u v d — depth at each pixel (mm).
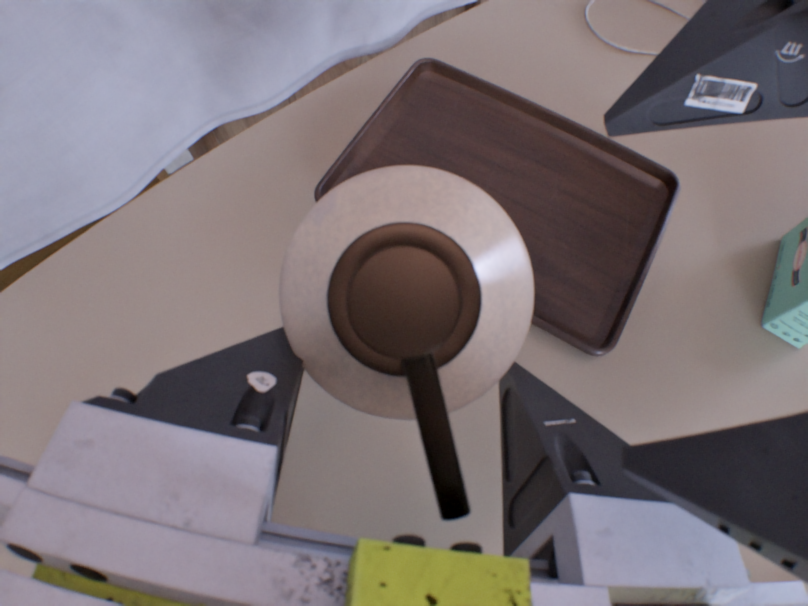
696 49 119
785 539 62
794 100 116
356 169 406
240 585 78
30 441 336
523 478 131
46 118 300
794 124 428
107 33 295
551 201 393
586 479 114
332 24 411
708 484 75
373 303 85
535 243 381
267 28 366
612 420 338
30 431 339
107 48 303
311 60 427
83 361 358
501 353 134
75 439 90
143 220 398
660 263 378
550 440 127
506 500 138
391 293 85
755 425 73
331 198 136
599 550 96
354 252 106
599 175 402
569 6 479
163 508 85
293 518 319
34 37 257
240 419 108
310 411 344
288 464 332
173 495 87
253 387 120
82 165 348
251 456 97
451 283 85
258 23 357
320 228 133
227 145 422
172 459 92
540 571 108
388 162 408
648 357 353
